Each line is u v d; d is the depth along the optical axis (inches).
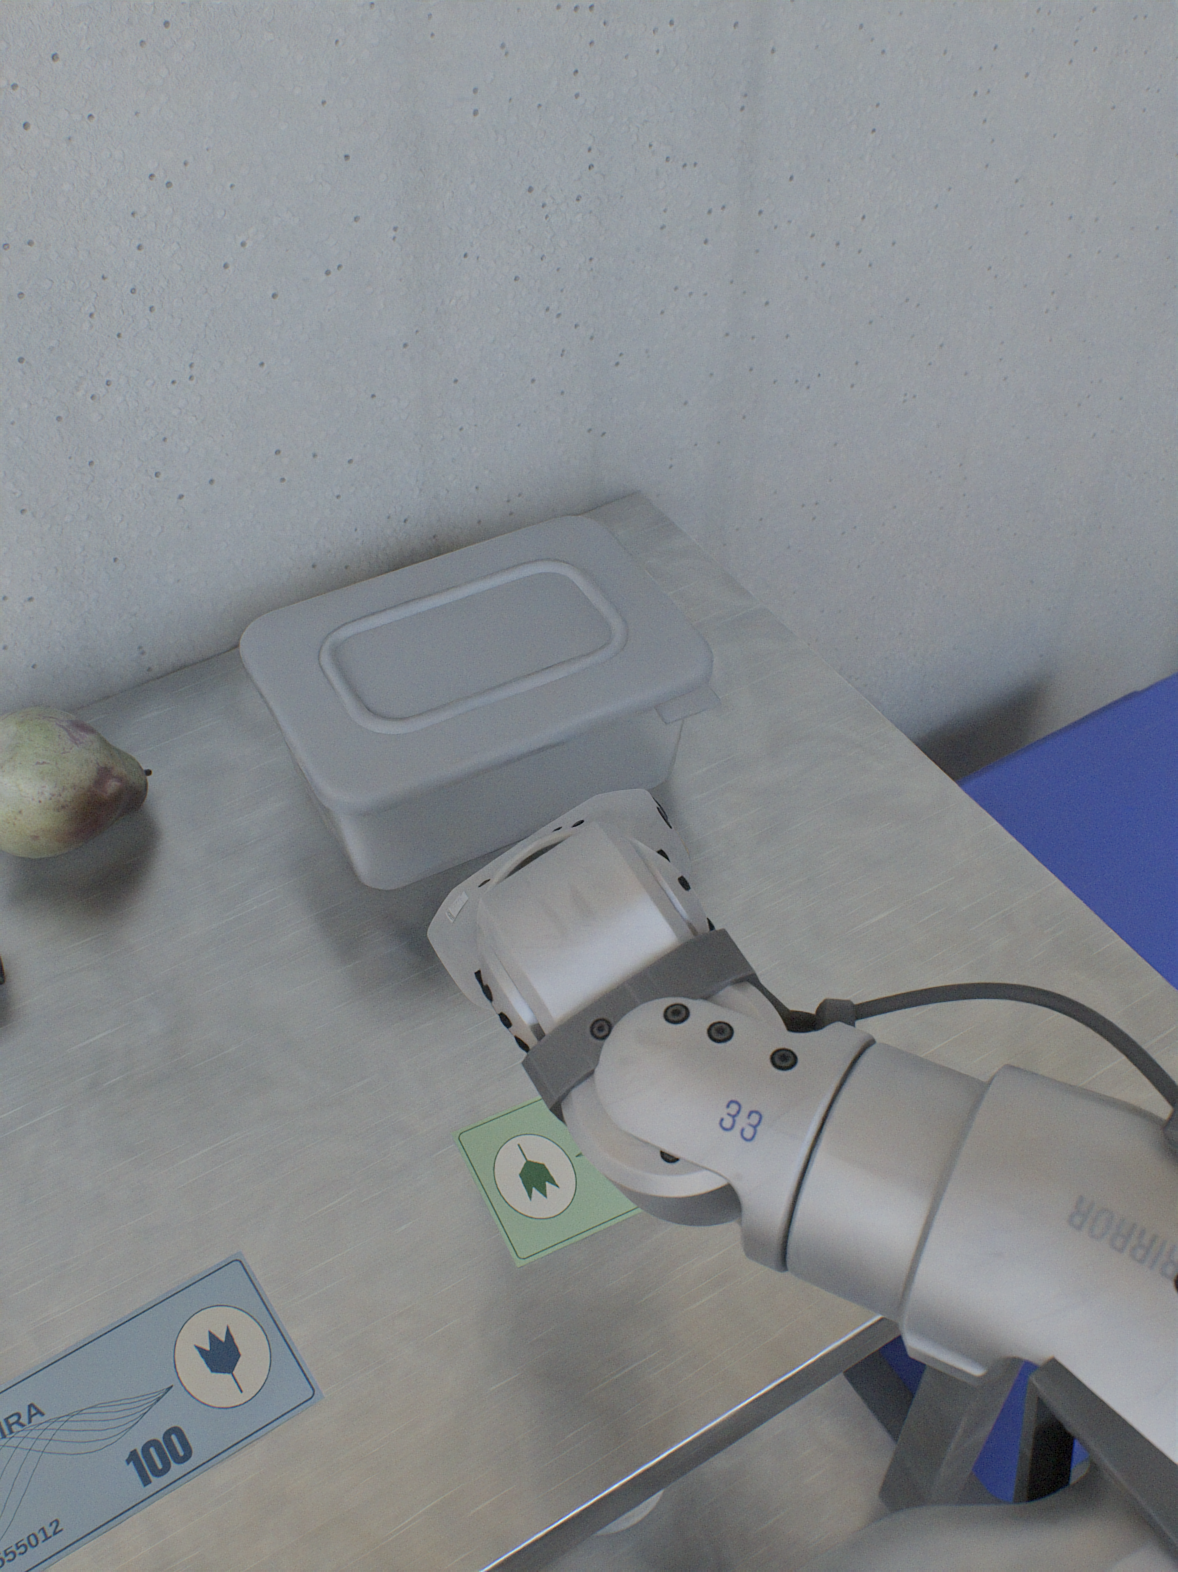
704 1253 24.98
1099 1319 12.54
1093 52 37.69
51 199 26.61
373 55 28.07
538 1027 15.64
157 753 32.53
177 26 25.91
